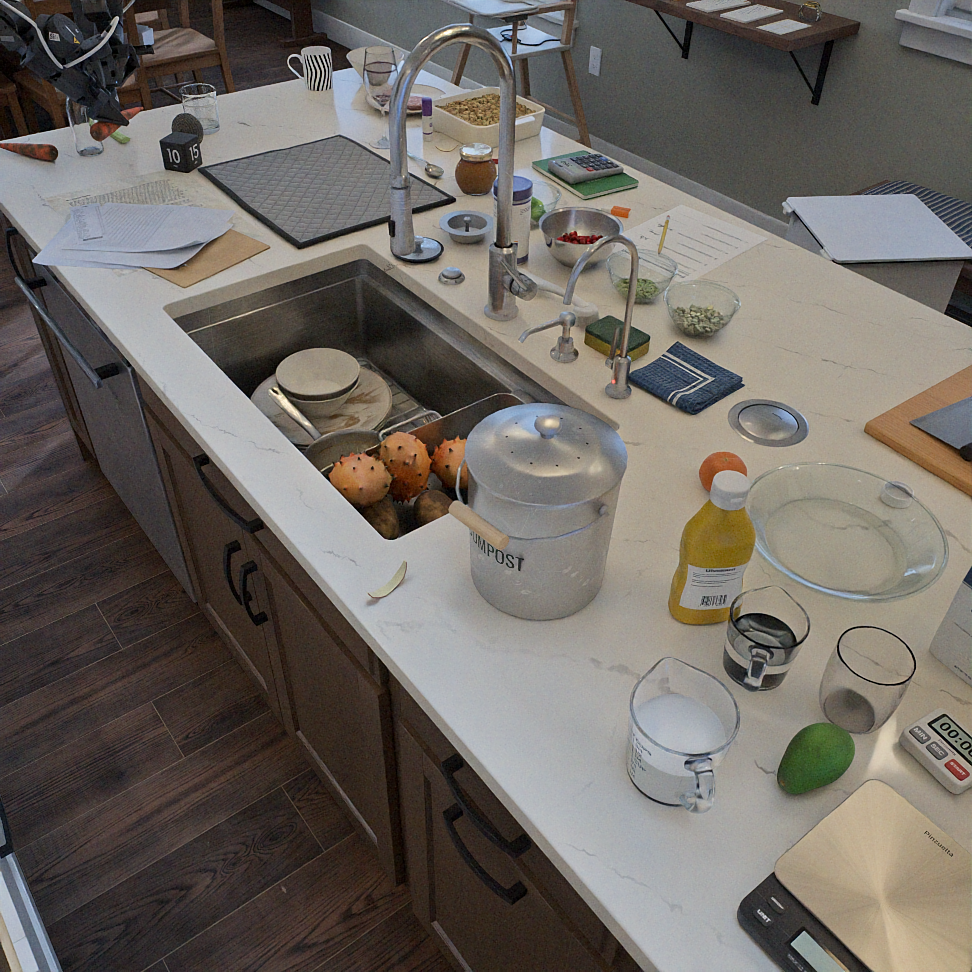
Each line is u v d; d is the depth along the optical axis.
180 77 4.810
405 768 1.315
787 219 3.707
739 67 3.610
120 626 2.275
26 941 1.314
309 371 1.789
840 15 3.207
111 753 2.009
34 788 1.944
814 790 0.952
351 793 1.687
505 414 1.086
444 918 1.505
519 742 0.988
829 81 3.334
